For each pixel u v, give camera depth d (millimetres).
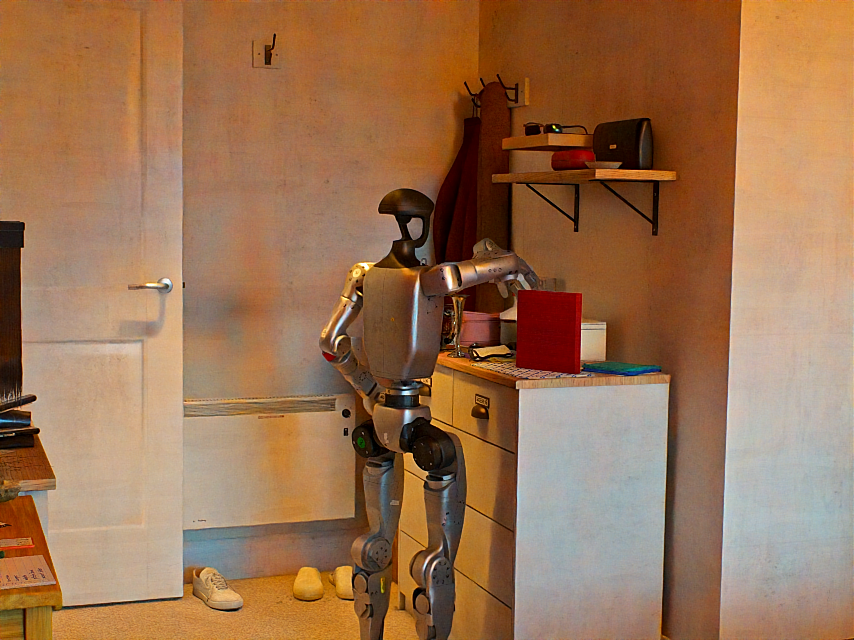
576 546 3284
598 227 3740
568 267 3924
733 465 3157
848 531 3300
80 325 3961
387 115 4454
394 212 3211
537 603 3258
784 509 3223
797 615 3265
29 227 3890
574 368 3291
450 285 3163
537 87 4108
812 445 3237
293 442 4339
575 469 3264
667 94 3373
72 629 3835
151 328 4031
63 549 4002
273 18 4284
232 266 4305
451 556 3265
